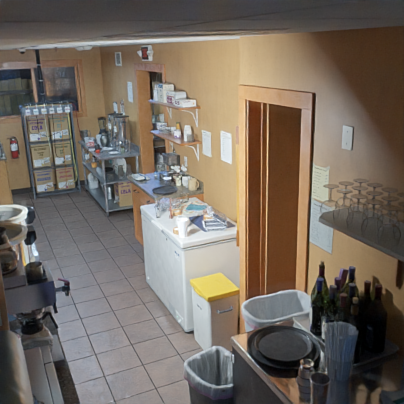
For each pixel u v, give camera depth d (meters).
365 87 2.259
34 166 8.182
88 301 4.782
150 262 4.832
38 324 2.158
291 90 2.785
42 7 0.655
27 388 0.898
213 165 4.855
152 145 7.033
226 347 3.896
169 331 4.232
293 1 0.687
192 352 3.930
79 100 8.572
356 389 2.072
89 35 1.954
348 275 2.441
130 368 3.761
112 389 3.532
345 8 0.876
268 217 3.569
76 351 3.992
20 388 0.864
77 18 0.897
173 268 4.195
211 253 4.043
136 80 6.694
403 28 2.012
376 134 2.240
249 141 3.357
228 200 4.664
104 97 8.614
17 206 3.329
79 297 4.866
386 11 1.003
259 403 2.293
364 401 2.001
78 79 8.471
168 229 4.196
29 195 8.407
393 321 2.322
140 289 4.989
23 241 2.818
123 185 7.245
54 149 8.248
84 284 5.133
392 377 2.139
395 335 2.324
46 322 2.549
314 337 2.404
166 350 3.967
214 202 4.969
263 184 3.486
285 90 2.816
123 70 7.265
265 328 2.497
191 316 4.129
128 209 7.496
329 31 2.425
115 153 7.057
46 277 2.061
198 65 4.823
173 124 5.701
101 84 8.581
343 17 1.187
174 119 5.647
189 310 4.105
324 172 2.629
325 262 2.745
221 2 0.666
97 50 8.400
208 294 3.714
